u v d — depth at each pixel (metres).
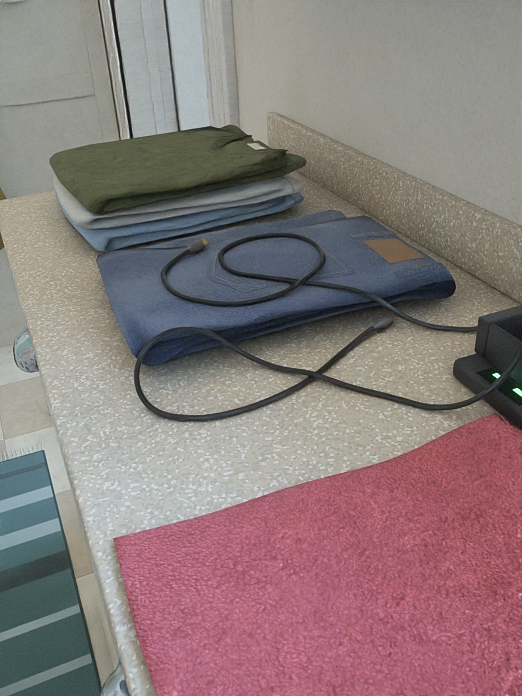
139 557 0.421
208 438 0.526
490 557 0.410
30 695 1.314
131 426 0.543
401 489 0.460
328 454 0.503
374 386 0.574
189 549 0.424
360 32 0.861
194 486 0.481
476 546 0.418
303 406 0.555
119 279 0.697
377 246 0.726
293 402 0.560
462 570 0.403
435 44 0.734
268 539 0.428
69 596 1.505
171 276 0.695
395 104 0.828
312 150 1.019
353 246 0.732
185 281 0.687
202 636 0.372
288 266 0.694
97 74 2.176
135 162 0.914
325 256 0.711
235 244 0.756
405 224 0.837
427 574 0.402
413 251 0.715
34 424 2.056
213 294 0.658
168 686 0.348
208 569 0.411
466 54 0.694
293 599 0.391
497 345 0.547
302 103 1.054
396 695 0.340
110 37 2.073
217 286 0.675
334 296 0.649
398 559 0.412
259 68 1.170
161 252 0.757
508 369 0.514
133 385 0.593
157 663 0.359
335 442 0.514
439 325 0.645
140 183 0.826
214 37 1.278
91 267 0.810
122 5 2.002
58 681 1.335
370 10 0.829
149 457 0.510
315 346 0.633
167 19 2.072
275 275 0.677
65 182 0.864
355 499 0.454
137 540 0.433
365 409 0.547
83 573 1.565
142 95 2.139
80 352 0.644
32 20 2.042
